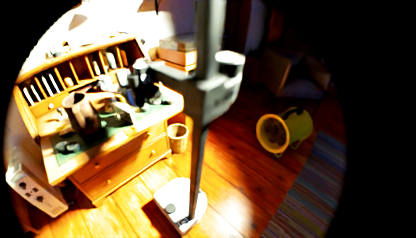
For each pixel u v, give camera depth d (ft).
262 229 3.442
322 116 6.324
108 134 2.220
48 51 2.362
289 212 3.631
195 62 0.991
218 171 4.634
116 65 3.520
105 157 3.327
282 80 5.091
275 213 3.667
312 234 3.174
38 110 2.632
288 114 4.070
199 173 1.914
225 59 1.121
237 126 6.005
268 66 5.902
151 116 2.474
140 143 3.834
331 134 5.496
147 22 3.699
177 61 3.791
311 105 6.945
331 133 5.536
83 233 3.539
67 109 1.774
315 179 4.194
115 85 3.356
